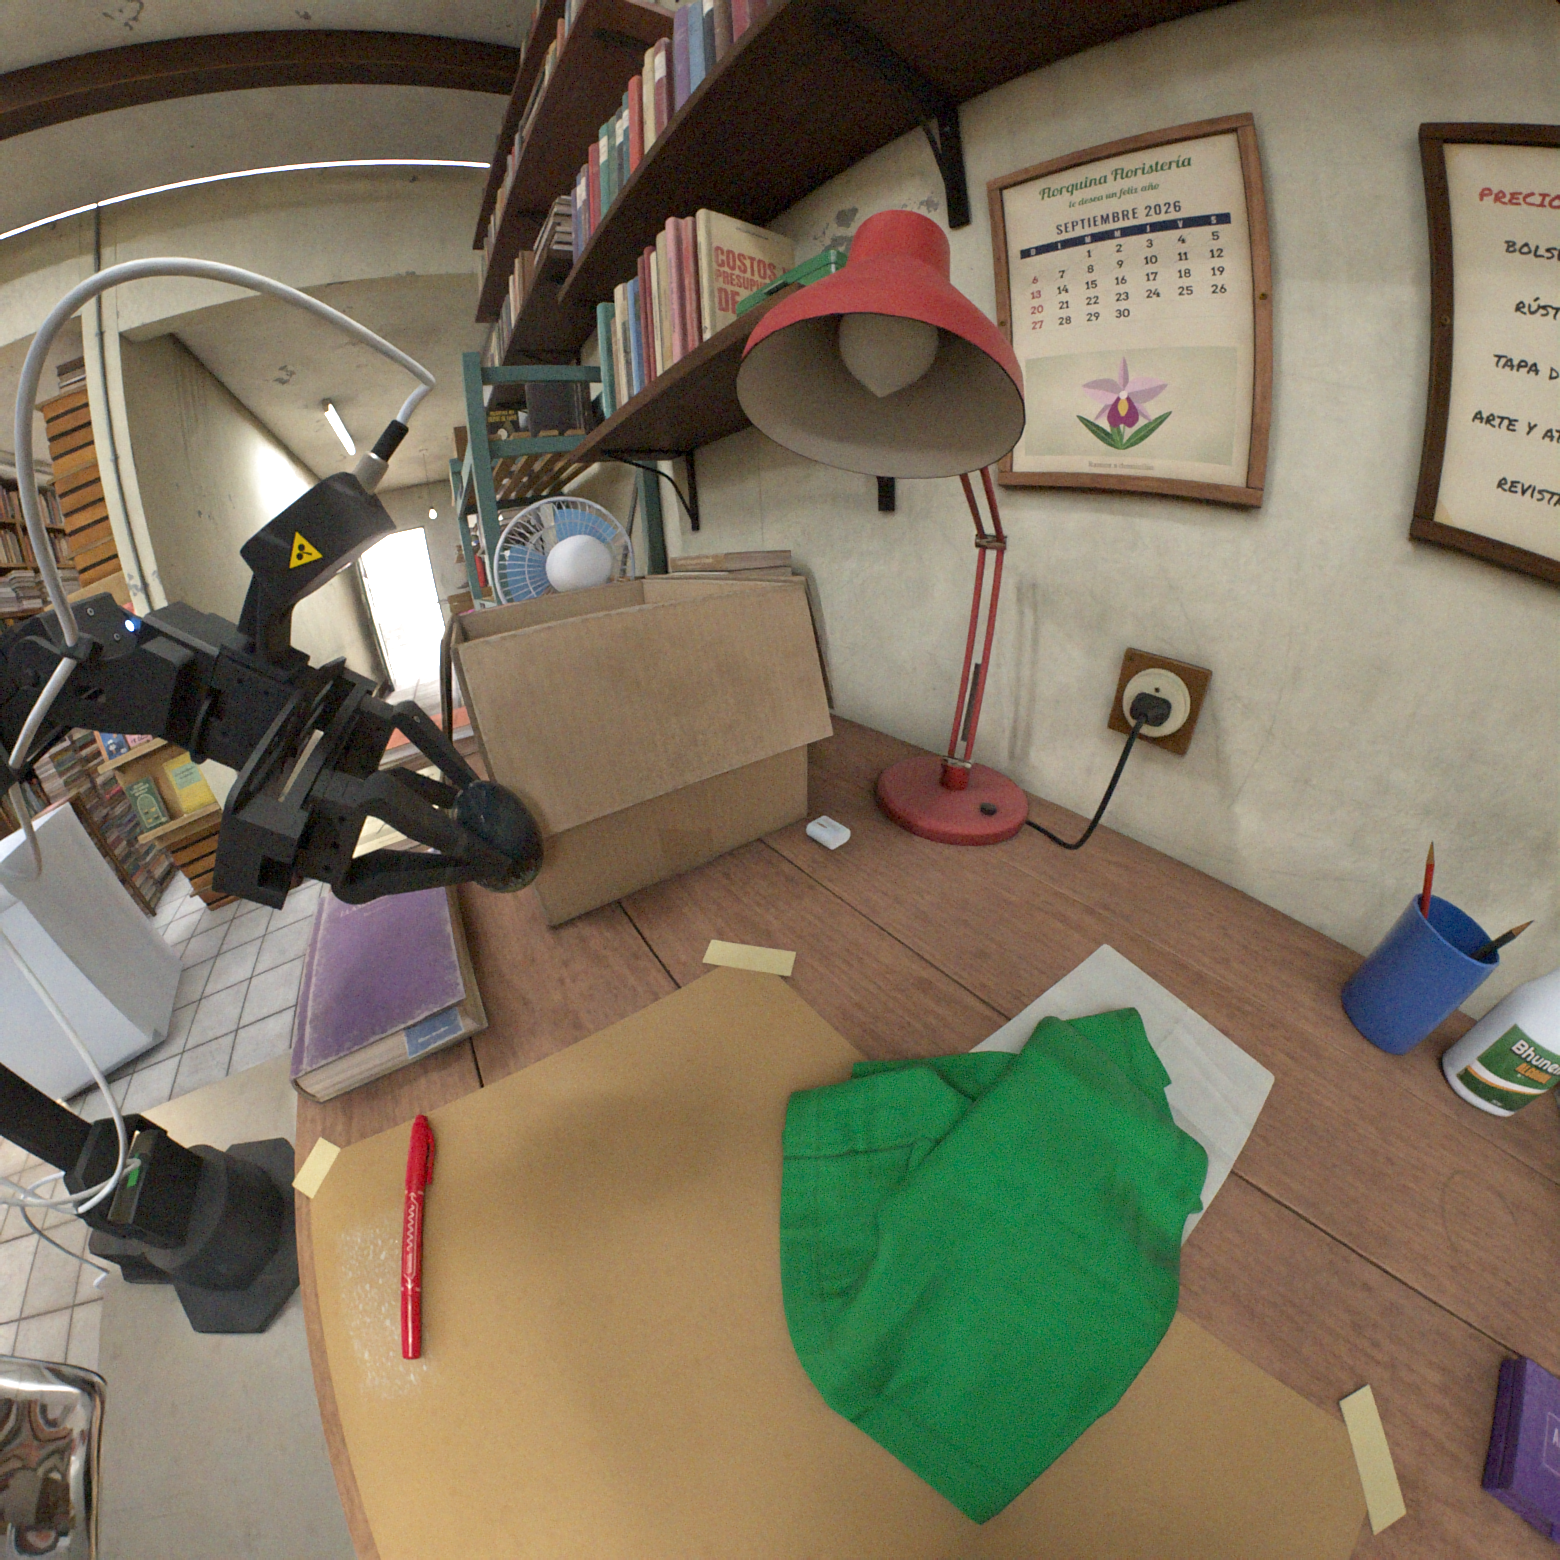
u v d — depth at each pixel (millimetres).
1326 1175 110
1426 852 166
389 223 722
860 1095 217
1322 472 163
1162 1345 83
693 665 322
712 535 846
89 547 617
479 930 356
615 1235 165
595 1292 139
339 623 3498
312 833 120
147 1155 129
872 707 686
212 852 1371
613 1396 97
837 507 586
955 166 212
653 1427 87
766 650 352
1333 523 173
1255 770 293
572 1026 278
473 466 688
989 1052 229
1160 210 132
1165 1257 106
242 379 1147
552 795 281
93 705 65
